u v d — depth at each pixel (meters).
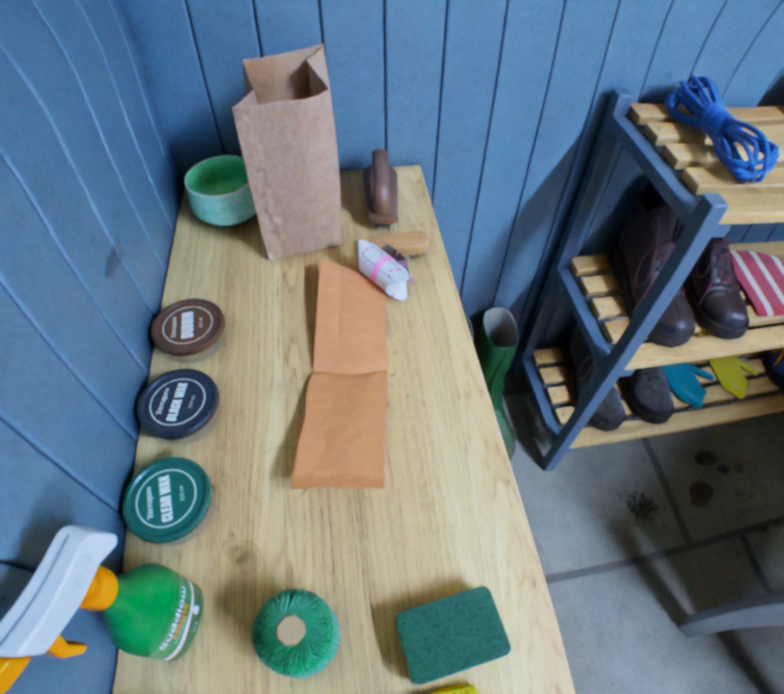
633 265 1.038
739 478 1.387
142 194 0.682
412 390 0.624
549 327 1.431
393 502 0.538
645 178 1.031
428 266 0.760
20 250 0.384
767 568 1.227
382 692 0.431
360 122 0.841
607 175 1.012
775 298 1.074
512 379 1.576
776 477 1.384
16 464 0.349
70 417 0.443
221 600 0.477
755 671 1.093
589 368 1.298
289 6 0.673
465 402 0.614
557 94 0.850
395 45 0.745
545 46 0.775
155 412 0.568
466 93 0.827
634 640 1.137
